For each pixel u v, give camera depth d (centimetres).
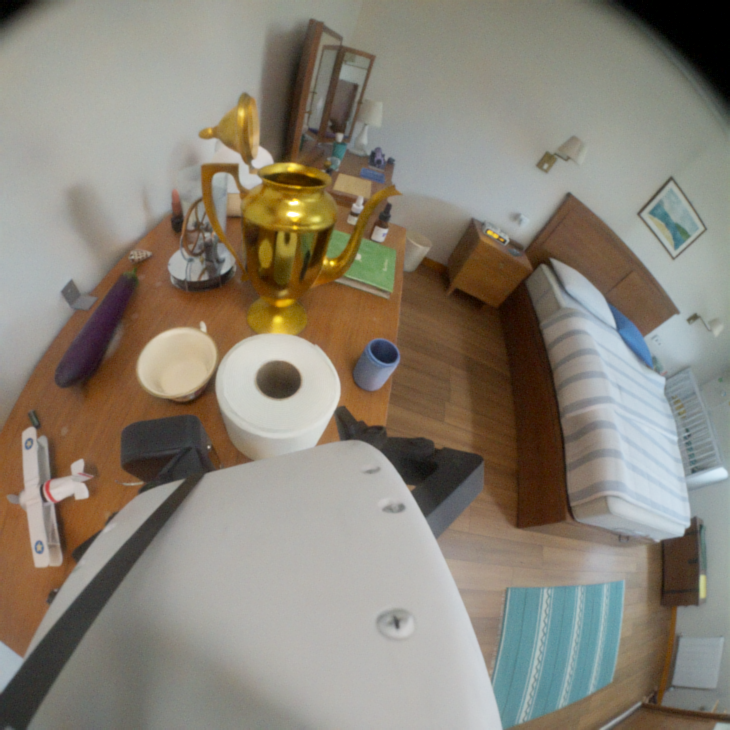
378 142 128.5
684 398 190.9
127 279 32.7
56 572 21.5
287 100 62.6
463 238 172.0
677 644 111.8
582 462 102.7
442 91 85.9
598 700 97.9
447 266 205.0
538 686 101.4
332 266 30.6
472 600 117.7
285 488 7.1
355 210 50.7
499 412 164.6
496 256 149.7
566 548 139.1
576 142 68.7
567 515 106.0
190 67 23.4
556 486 117.5
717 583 96.5
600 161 79.8
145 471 18.2
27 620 18.0
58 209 22.2
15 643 16.2
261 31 27.1
